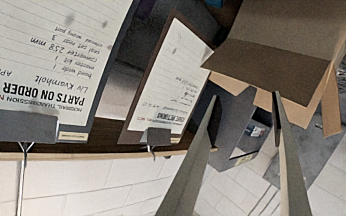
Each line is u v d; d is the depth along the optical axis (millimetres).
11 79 192
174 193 64
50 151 299
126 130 377
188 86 449
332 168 1066
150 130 420
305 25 313
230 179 1640
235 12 635
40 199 601
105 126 529
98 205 861
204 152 86
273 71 325
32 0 170
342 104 1071
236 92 753
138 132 404
